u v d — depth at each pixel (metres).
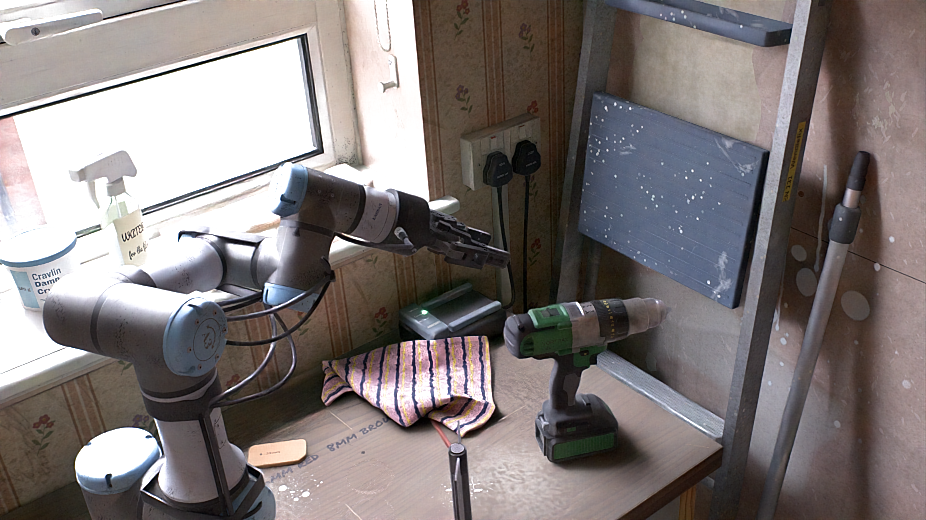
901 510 1.469
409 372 1.503
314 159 1.662
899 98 1.230
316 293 1.114
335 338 1.560
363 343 1.602
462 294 1.616
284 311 1.476
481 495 1.285
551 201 1.757
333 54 1.597
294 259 1.097
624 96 1.621
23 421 1.278
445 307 1.587
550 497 1.275
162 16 1.398
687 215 1.459
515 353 1.226
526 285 1.732
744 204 1.374
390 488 1.305
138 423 1.390
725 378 1.673
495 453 1.352
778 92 1.373
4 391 1.213
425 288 1.643
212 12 1.442
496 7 1.510
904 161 1.256
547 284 1.838
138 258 1.419
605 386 1.465
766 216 1.345
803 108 1.291
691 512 1.422
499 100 1.587
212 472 1.002
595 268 1.733
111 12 1.369
